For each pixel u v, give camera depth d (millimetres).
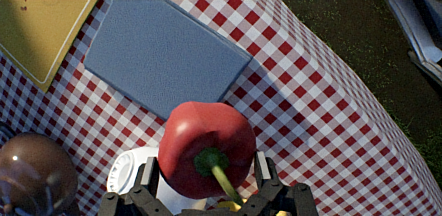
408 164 395
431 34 796
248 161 244
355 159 386
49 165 372
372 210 427
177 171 228
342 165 393
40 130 427
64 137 427
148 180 213
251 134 241
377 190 407
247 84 353
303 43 353
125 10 305
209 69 326
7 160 347
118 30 317
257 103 363
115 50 329
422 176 441
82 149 433
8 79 389
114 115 396
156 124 395
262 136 385
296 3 979
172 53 322
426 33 814
